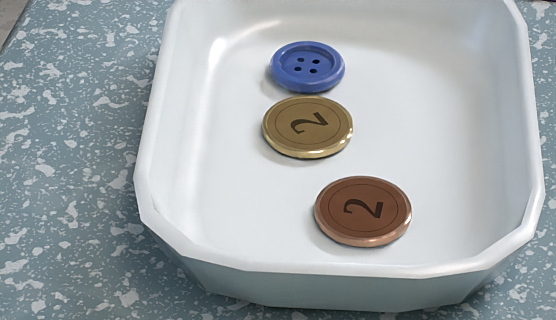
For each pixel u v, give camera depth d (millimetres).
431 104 407
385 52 425
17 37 435
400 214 368
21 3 2018
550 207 379
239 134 397
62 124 405
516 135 375
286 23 432
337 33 431
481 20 420
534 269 362
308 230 369
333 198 373
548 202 381
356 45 427
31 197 382
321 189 380
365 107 406
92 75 421
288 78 408
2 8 2009
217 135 397
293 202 376
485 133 394
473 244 364
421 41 428
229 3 426
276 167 387
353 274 332
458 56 421
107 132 402
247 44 426
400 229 364
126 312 351
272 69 412
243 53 424
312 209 374
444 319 350
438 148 393
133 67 424
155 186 360
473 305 353
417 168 386
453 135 397
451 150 392
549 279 360
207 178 383
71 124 405
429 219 372
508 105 389
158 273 361
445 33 427
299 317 350
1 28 1974
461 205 376
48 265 363
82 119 406
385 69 419
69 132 402
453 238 366
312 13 433
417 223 371
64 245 369
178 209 370
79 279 360
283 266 332
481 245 362
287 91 411
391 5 431
